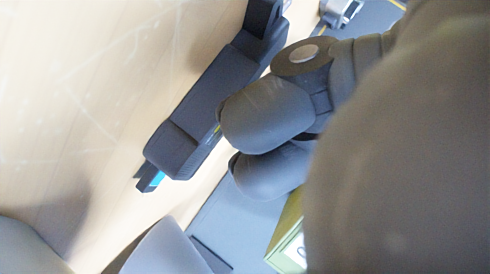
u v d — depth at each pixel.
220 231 0.398
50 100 0.052
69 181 0.076
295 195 0.306
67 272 0.061
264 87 0.075
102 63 0.058
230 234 0.394
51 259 0.060
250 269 0.392
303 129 0.079
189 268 0.201
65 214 0.085
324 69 0.070
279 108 0.073
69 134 0.064
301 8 0.169
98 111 0.068
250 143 0.076
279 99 0.073
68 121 0.061
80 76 0.055
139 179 0.122
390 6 0.230
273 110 0.073
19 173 0.057
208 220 0.402
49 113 0.054
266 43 0.107
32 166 0.059
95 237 0.120
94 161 0.081
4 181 0.054
